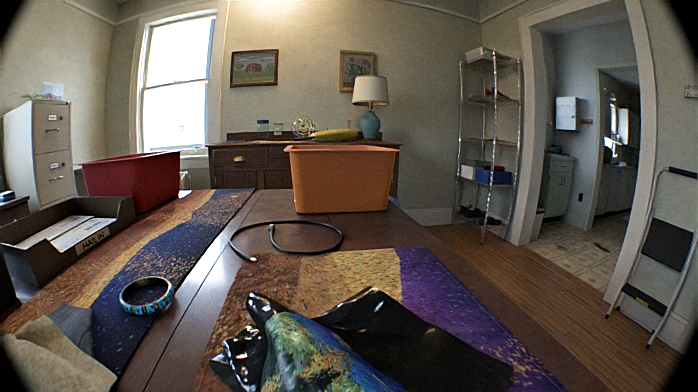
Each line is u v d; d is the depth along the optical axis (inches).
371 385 4.28
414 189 102.36
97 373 3.79
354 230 19.25
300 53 83.59
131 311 7.30
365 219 21.84
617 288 36.45
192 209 22.52
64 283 7.40
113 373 4.18
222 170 70.88
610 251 64.77
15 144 23.15
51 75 37.33
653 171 27.73
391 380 5.52
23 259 5.56
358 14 82.78
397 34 86.77
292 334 5.45
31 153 25.57
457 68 93.34
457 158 102.37
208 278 11.55
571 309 41.59
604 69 68.32
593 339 29.82
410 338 7.95
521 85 74.61
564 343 32.39
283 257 14.38
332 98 89.34
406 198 102.70
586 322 35.48
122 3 61.36
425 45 89.28
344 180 22.53
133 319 7.19
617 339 26.18
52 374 2.35
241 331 7.60
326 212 23.20
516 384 5.22
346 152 21.79
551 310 43.53
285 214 22.72
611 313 34.41
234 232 17.44
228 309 9.36
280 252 15.20
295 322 5.97
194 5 70.29
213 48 76.82
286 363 4.73
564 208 102.16
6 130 21.01
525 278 59.38
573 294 46.93
